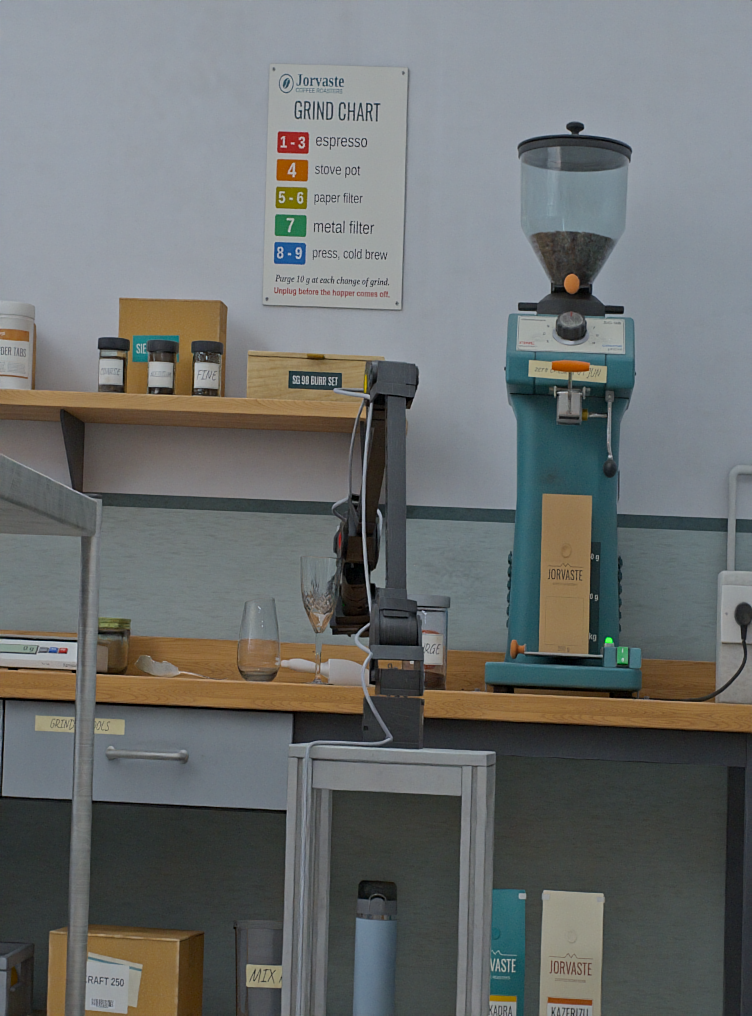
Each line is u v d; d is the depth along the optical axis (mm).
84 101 5212
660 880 5045
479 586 5102
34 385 5156
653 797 5055
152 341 4940
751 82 5119
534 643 4741
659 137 5126
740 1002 4953
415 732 4051
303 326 5155
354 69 5171
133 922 5113
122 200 5195
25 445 5182
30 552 5168
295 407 4875
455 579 5106
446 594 5105
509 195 5141
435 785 3934
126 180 5197
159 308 5058
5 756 4608
